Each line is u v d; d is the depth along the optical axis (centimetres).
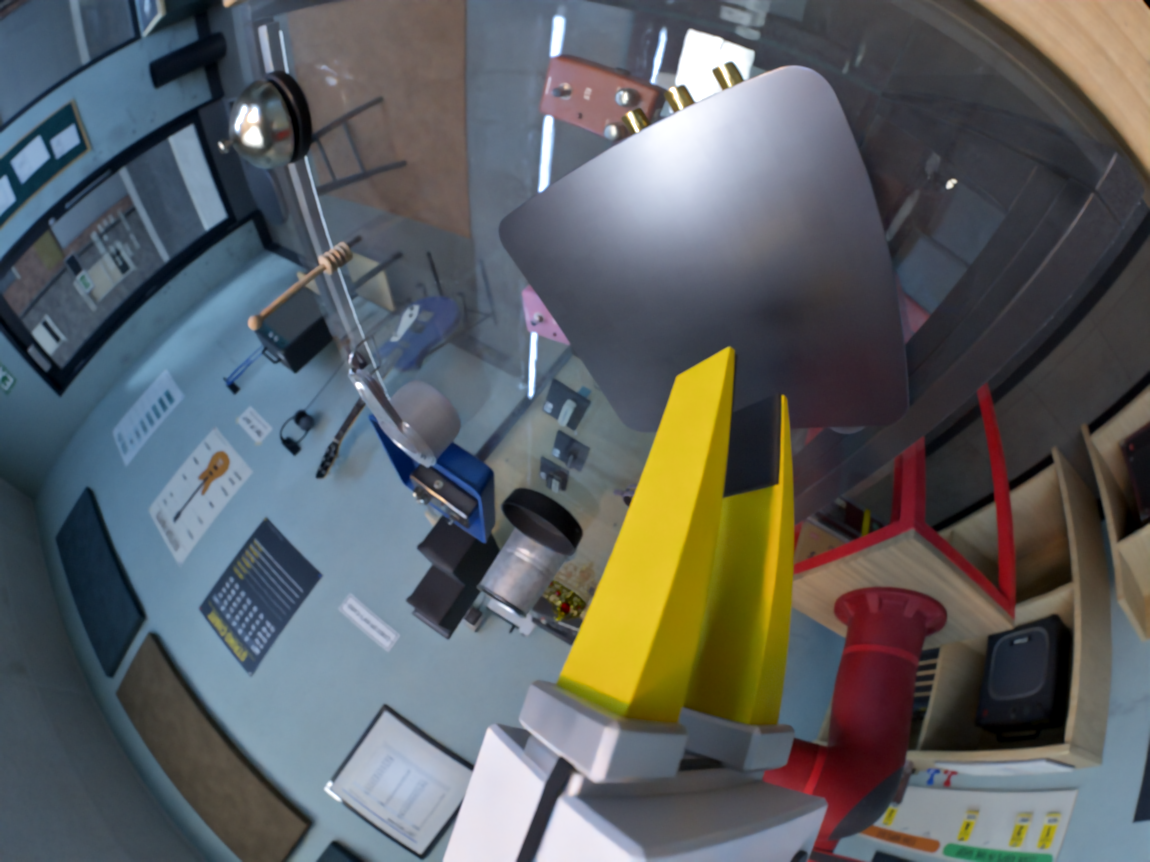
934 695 75.7
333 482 154.3
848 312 10.9
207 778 75.1
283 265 227.7
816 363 13.0
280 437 150.5
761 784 7.0
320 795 89.7
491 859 5.4
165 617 107.8
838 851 83.2
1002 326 9.7
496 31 75.2
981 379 11.8
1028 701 44.2
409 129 116.4
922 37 7.9
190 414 159.9
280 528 140.2
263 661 111.7
